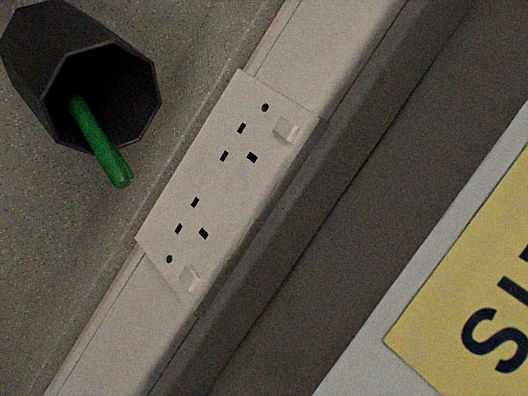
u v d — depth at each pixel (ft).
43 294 1.560
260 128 1.018
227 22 1.338
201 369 1.072
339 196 1.049
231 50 1.299
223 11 1.360
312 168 0.951
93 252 1.452
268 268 1.025
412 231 0.951
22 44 1.025
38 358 1.489
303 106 1.001
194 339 1.025
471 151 0.920
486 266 0.174
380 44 0.925
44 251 1.488
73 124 1.147
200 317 1.030
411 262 0.193
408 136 1.005
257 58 1.118
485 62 0.945
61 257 1.539
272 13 1.302
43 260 1.503
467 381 0.169
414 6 0.900
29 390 1.482
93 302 1.451
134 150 1.453
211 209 1.047
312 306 1.043
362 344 0.196
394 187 0.996
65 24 1.010
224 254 0.993
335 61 0.980
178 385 1.048
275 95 1.016
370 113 0.960
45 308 1.533
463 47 0.980
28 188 1.348
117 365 1.149
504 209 0.175
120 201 1.433
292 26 1.076
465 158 0.923
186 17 1.372
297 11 1.078
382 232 0.988
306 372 1.014
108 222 1.443
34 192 1.366
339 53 0.979
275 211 0.979
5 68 1.147
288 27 1.082
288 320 1.070
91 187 1.472
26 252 1.451
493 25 0.954
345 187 1.045
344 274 1.016
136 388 1.093
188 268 1.026
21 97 1.210
